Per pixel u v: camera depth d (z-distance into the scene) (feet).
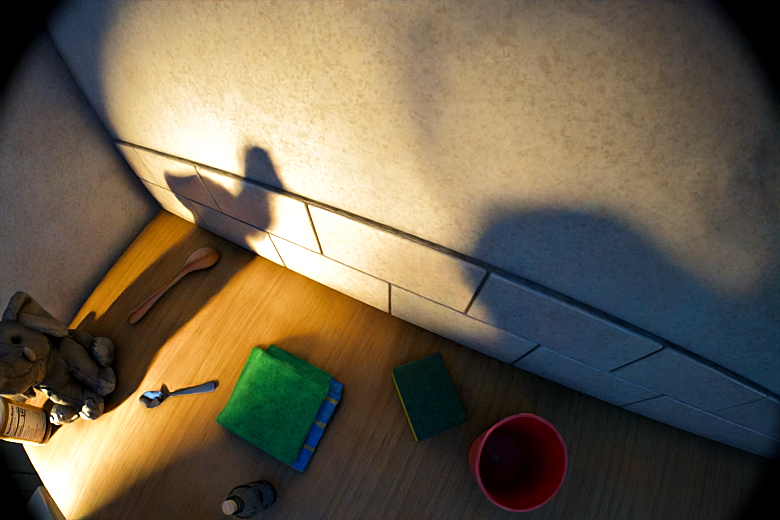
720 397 0.742
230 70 0.651
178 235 1.763
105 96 0.998
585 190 0.530
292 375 1.273
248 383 1.253
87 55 0.773
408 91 0.538
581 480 1.054
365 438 1.191
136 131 1.157
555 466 0.889
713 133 0.304
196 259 1.553
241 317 1.473
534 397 1.269
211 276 1.599
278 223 1.209
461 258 0.883
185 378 1.291
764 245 0.355
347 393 1.291
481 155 0.589
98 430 1.096
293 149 0.829
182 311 1.481
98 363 1.182
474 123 0.535
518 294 0.870
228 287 1.563
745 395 0.652
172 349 1.365
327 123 0.694
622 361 0.887
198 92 0.767
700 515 0.846
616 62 0.323
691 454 1.031
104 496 0.925
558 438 0.905
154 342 1.379
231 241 1.704
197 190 1.321
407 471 1.119
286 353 1.346
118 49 0.697
